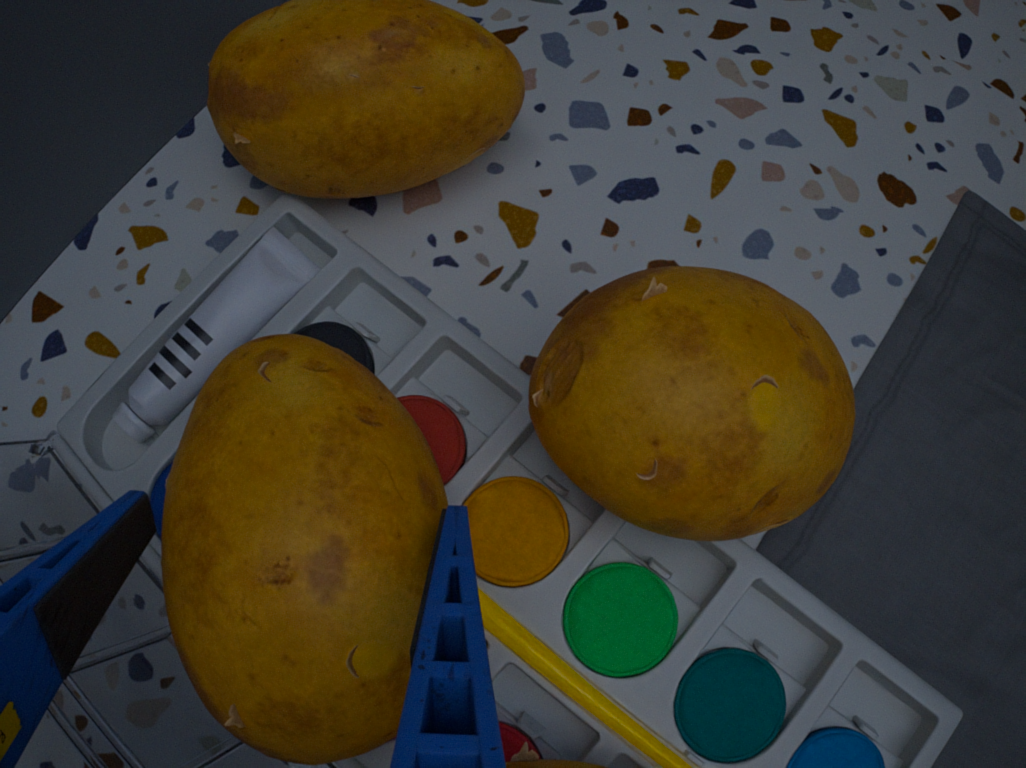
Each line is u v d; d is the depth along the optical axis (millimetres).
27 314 246
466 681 101
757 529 159
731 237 243
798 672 184
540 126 263
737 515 149
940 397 218
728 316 147
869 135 257
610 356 145
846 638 178
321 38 195
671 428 139
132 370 220
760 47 275
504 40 281
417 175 227
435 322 218
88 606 127
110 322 243
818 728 174
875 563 200
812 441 147
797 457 146
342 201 255
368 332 221
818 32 278
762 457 142
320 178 218
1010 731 177
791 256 239
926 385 219
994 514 202
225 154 267
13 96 200
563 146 260
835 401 154
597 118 264
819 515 207
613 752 171
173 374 213
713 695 176
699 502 144
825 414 150
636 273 163
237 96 200
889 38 277
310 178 218
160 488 204
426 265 244
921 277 234
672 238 244
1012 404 215
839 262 238
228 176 263
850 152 255
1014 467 207
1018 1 288
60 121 222
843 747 168
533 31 282
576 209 249
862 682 182
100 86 228
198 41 253
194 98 269
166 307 225
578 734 182
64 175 237
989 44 276
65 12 198
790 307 160
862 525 205
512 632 180
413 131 210
